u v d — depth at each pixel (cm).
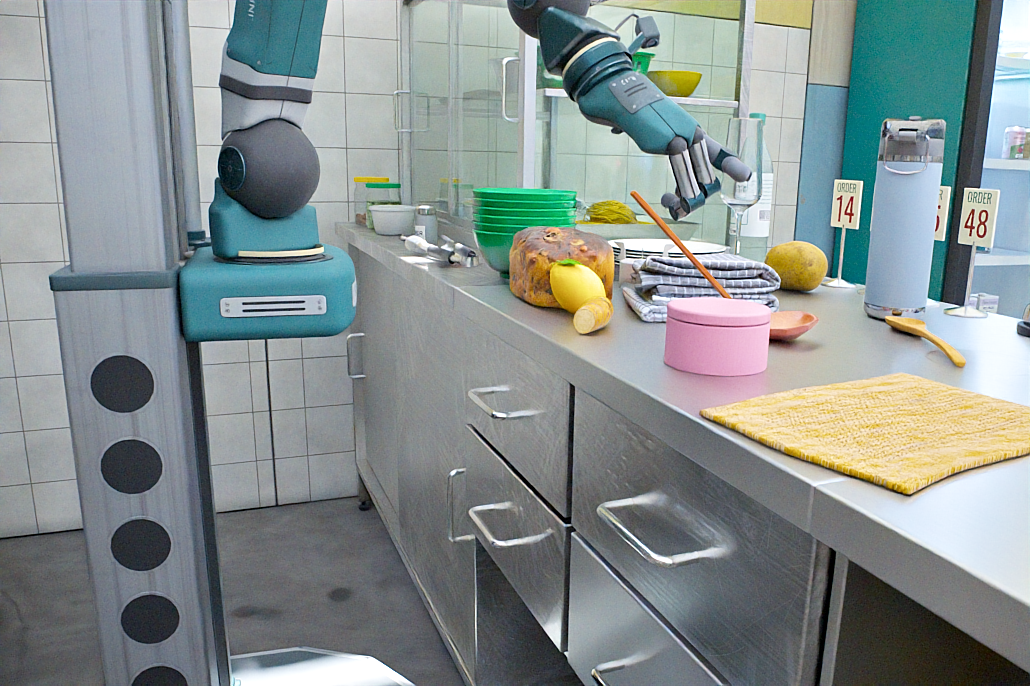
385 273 206.2
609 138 273.2
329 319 96.0
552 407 97.5
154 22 86.4
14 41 203.4
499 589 142.5
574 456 92.6
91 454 88.5
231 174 95.1
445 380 150.4
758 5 283.1
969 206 115.4
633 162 278.7
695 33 276.4
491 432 119.9
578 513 92.8
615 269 152.5
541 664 149.7
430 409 162.6
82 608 196.0
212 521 113.9
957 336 101.9
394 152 247.3
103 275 84.7
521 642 146.9
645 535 78.3
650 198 284.3
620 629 84.9
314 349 251.7
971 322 111.7
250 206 97.2
